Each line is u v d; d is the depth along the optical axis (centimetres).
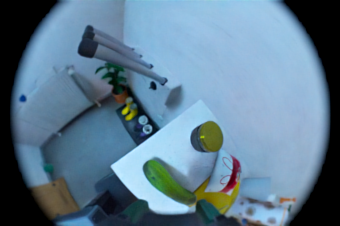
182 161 18.8
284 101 8.1
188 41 21.5
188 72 30.1
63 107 38.9
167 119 70.2
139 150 17.0
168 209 12.1
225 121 28.7
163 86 34.4
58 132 47.2
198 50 21.5
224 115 27.8
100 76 66.9
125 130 90.9
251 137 21.3
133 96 113.2
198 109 27.8
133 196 45.5
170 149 19.3
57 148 39.0
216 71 21.7
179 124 23.0
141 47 41.4
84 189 38.7
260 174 19.9
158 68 35.4
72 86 38.3
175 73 35.6
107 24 27.8
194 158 20.1
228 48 14.5
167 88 33.0
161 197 13.4
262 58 9.0
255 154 21.3
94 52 7.0
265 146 16.7
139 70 18.3
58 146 41.0
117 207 32.4
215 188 14.0
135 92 104.5
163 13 17.5
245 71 14.7
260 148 18.8
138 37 37.0
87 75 52.2
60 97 31.4
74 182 35.5
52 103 24.9
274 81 9.0
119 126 90.2
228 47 14.3
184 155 19.7
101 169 61.4
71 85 36.7
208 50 19.2
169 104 54.7
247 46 10.3
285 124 8.9
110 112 92.5
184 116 24.7
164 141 19.7
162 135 20.2
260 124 16.9
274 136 13.0
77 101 52.5
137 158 16.1
